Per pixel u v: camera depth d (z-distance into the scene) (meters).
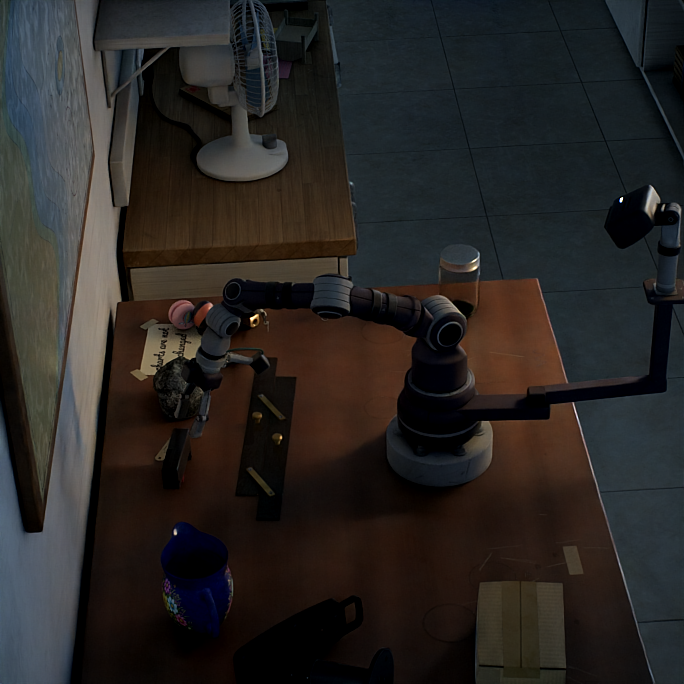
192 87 3.847
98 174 3.051
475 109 5.757
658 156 5.437
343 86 5.939
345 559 2.511
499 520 2.575
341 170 3.523
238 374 2.918
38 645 2.072
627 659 2.322
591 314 4.680
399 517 2.587
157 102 3.819
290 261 3.311
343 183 3.476
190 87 3.847
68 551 2.383
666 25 5.601
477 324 3.025
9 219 1.901
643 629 3.647
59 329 2.259
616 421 4.268
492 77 5.963
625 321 4.646
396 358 2.944
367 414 2.810
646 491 4.034
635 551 3.857
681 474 4.084
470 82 5.934
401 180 5.354
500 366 2.914
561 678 2.211
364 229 5.105
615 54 6.092
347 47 6.212
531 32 6.277
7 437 1.936
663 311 2.544
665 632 3.638
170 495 2.648
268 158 3.528
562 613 2.287
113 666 2.340
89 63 3.008
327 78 3.897
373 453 2.722
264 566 2.503
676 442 4.189
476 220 5.130
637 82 5.895
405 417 2.625
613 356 4.508
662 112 5.450
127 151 3.324
